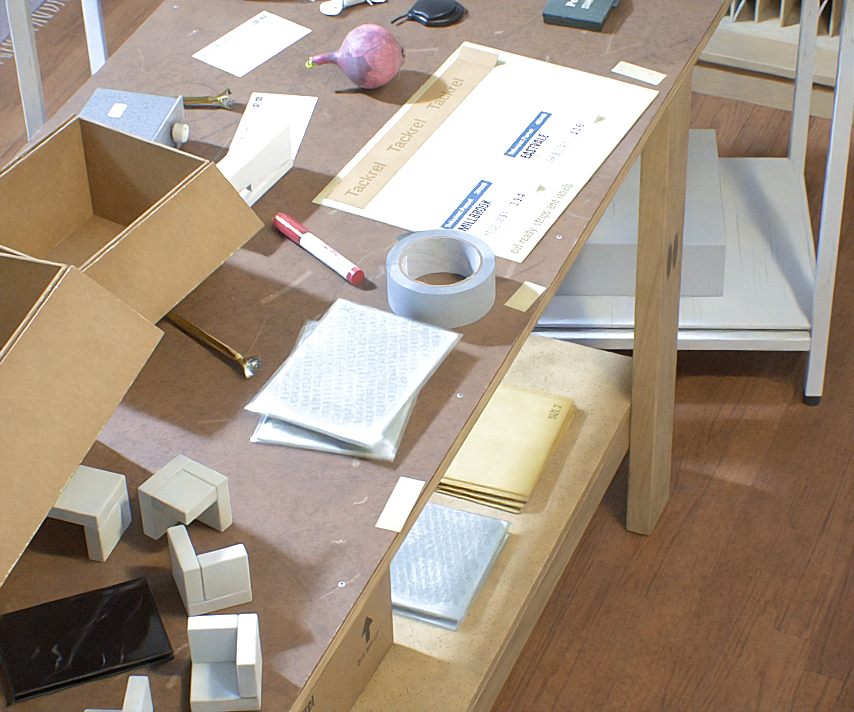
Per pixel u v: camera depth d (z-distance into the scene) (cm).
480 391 223.6
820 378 347.6
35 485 190.4
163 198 227.2
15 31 313.7
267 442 218.5
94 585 204.4
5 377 194.8
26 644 197.7
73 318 202.5
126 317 206.0
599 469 308.3
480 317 232.0
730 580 323.1
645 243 297.4
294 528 209.4
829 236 330.4
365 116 260.9
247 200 246.7
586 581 323.6
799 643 313.6
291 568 205.5
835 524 331.3
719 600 320.2
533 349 325.6
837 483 337.9
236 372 226.6
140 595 201.9
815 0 355.7
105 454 217.8
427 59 269.9
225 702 191.8
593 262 345.0
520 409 312.1
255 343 230.0
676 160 291.5
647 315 304.8
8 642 197.9
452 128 258.3
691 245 342.2
